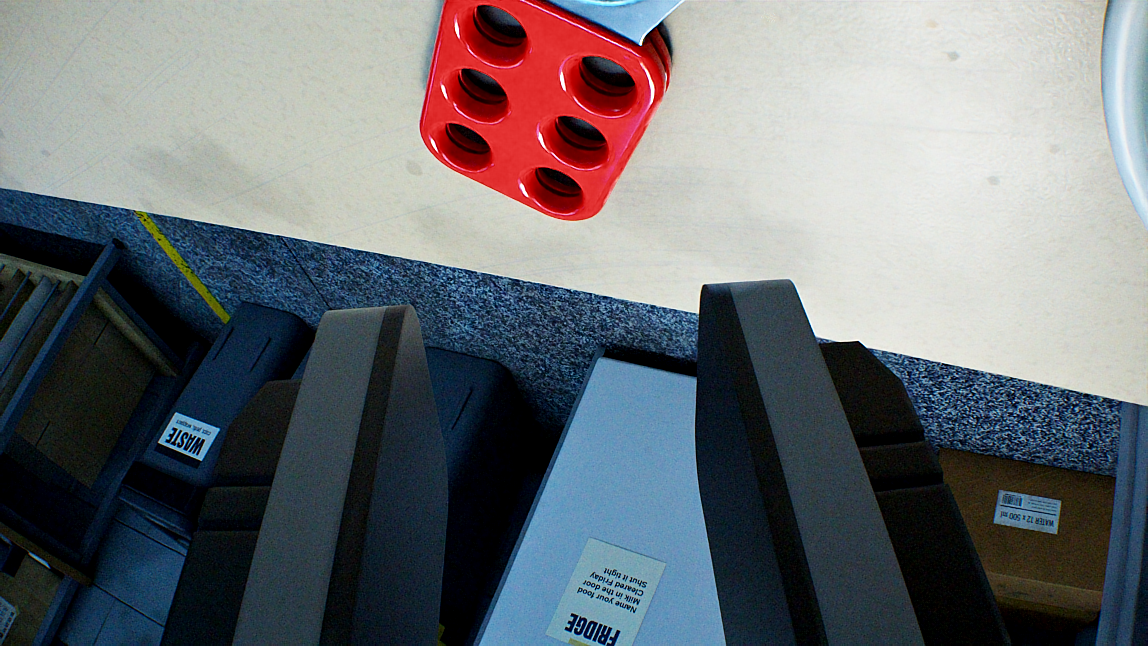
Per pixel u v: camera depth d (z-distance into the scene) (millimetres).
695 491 1564
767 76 134
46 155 259
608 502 1589
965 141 128
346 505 51
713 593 1453
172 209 255
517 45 143
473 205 195
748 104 140
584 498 1604
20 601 2386
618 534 1551
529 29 133
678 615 1446
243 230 2001
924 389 1514
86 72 205
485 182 171
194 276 2365
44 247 2724
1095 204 125
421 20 151
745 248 172
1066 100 112
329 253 1933
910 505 53
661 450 1624
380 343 64
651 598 1472
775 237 166
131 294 2732
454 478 1929
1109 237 129
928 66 119
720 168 156
